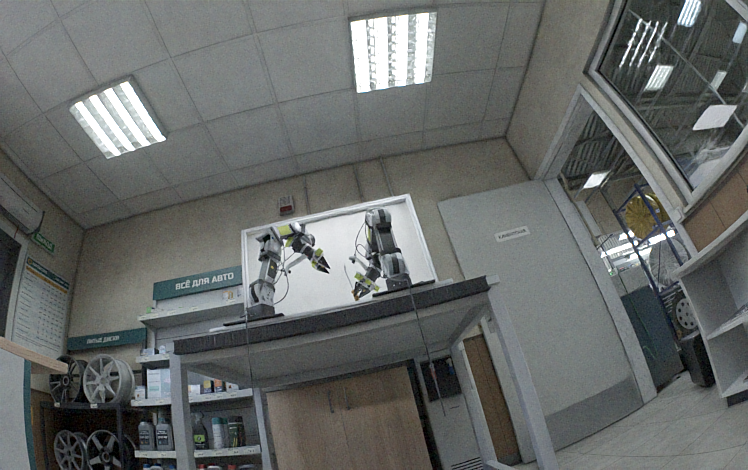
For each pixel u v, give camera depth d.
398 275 1.160
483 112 3.003
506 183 3.036
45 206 2.449
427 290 1.035
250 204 3.062
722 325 0.944
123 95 1.979
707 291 1.122
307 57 2.203
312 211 2.984
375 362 1.699
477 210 2.760
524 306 2.320
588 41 1.817
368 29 2.051
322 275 2.041
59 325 2.339
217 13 1.770
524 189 2.825
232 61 2.080
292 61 2.202
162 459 1.902
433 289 1.036
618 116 1.770
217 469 1.766
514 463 1.866
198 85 2.156
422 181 3.089
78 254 2.858
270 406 1.762
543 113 2.579
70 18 1.407
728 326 0.891
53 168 2.276
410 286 1.074
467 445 1.636
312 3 1.878
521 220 2.676
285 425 1.705
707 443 0.694
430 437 1.853
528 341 2.190
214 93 2.249
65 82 1.739
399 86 2.496
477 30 2.254
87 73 1.765
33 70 1.539
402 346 1.614
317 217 2.207
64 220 2.715
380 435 1.663
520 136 3.040
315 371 1.688
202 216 3.026
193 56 1.962
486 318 2.304
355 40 2.109
